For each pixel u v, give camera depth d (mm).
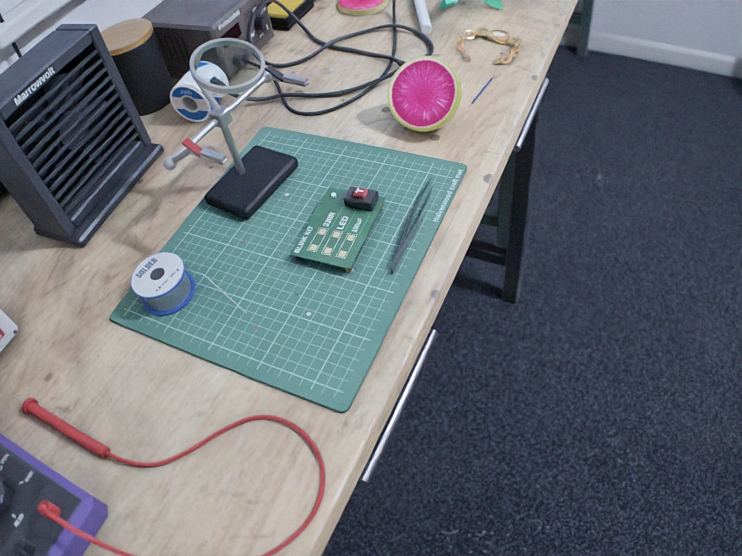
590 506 1184
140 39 653
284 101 690
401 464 1304
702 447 1224
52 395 469
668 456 1224
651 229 1642
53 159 533
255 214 572
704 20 1978
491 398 1379
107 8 811
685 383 1328
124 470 418
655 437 1257
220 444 424
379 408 428
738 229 1600
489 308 1543
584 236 1658
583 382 1371
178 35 707
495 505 1216
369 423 421
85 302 532
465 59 710
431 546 1178
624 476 1213
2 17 643
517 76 674
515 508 1205
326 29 803
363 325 473
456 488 1252
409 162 593
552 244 1654
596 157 1862
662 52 2139
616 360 1395
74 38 526
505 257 1420
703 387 1314
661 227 1642
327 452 411
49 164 530
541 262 1618
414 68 601
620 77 2132
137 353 486
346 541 1207
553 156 1889
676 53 2115
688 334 1410
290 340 473
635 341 1421
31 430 449
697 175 1758
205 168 635
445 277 500
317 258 512
